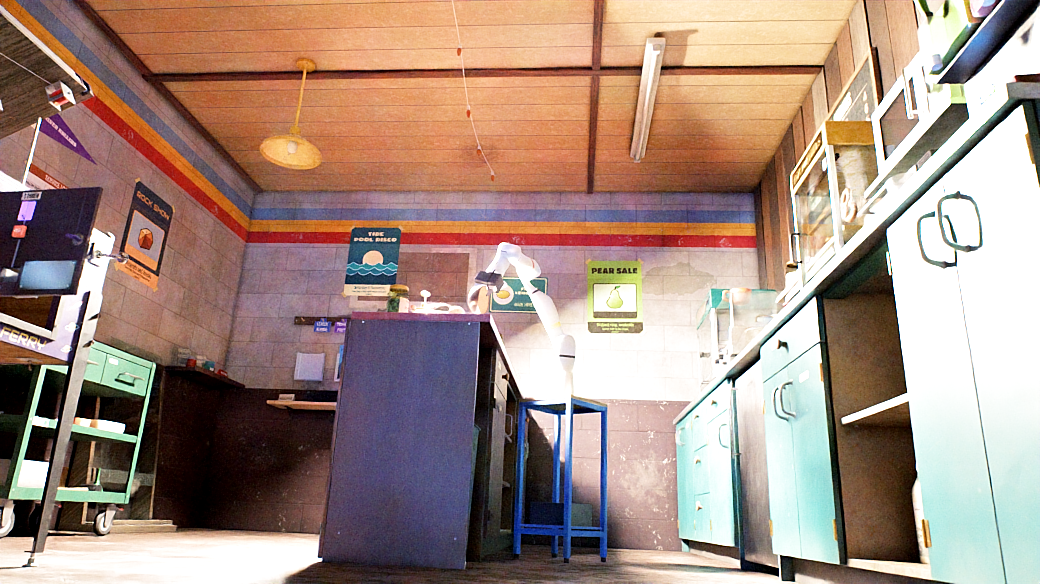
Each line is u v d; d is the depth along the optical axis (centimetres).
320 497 502.1
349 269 555.6
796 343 225.4
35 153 345.3
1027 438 108.6
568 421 310.0
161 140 450.7
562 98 437.8
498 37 384.2
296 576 184.3
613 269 538.9
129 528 375.8
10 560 187.9
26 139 339.3
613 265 539.9
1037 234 107.0
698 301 526.1
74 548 243.7
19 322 167.5
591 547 478.0
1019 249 111.4
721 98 430.6
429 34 384.0
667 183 541.5
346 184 565.8
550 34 380.1
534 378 517.3
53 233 150.9
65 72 204.0
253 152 520.4
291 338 541.3
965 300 126.9
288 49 401.2
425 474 245.7
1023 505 109.2
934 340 137.8
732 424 323.3
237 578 172.0
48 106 211.5
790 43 378.7
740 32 372.0
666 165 514.3
